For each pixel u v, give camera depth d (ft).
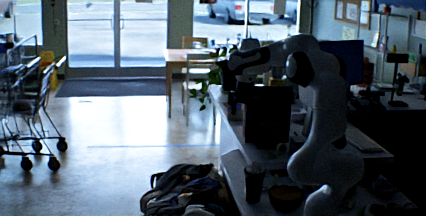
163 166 14.597
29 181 13.006
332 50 10.764
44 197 12.108
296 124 9.214
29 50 25.364
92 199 12.194
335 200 4.713
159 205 9.976
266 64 5.539
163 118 19.484
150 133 17.596
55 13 25.039
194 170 11.062
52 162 13.721
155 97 22.756
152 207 9.991
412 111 10.560
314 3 26.666
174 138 17.148
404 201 6.185
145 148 16.058
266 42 26.219
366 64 12.511
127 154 15.455
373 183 6.754
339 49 10.902
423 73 15.543
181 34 26.398
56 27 25.258
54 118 18.966
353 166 4.635
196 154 15.682
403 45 17.090
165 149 16.036
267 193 6.723
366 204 6.381
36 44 23.925
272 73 11.338
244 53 5.752
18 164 14.147
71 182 13.137
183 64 19.010
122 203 12.074
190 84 19.132
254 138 7.971
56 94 22.760
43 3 24.784
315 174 4.627
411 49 16.518
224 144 11.909
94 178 13.495
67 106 20.768
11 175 13.311
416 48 16.165
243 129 8.271
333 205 4.735
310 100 8.255
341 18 22.828
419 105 10.951
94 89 23.935
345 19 22.350
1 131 17.093
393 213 5.747
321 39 23.923
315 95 4.721
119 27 26.019
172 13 26.003
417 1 3.597
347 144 8.142
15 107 13.712
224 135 11.898
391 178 11.019
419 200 11.357
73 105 20.958
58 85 24.622
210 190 9.913
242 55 5.784
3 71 13.117
